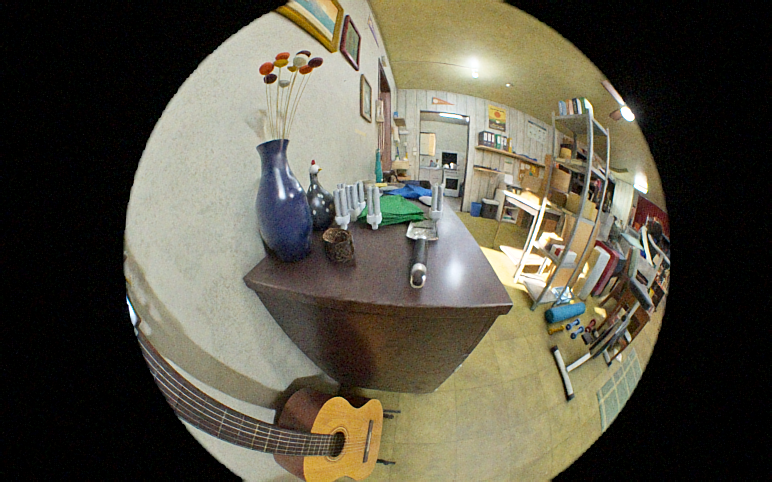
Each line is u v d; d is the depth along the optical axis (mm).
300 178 384
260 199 187
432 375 379
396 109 2290
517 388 539
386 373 391
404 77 1579
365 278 234
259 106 157
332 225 420
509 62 611
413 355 298
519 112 1859
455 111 2183
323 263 265
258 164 225
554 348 639
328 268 253
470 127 2317
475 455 269
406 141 2641
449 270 250
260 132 196
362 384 533
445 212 518
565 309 822
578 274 1084
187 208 89
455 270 249
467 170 2806
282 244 228
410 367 344
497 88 1357
